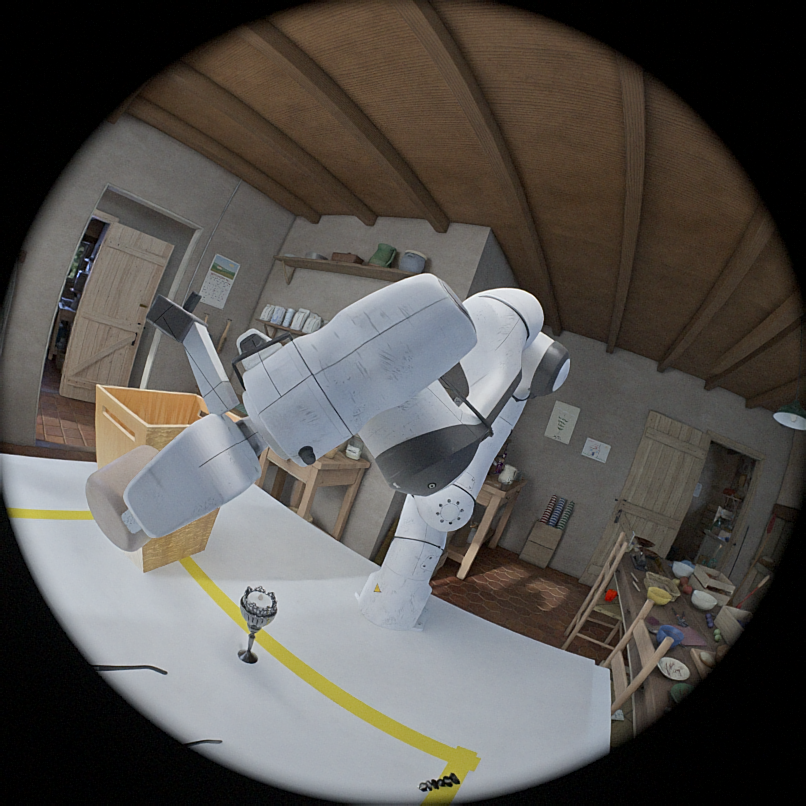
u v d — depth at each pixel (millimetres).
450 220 2458
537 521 3704
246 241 2924
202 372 257
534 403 4056
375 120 1484
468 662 647
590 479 3647
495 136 1276
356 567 957
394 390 267
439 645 694
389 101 1296
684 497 3028
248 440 311
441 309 264
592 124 992
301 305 3013
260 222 2961
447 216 2410
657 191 1167
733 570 2550
